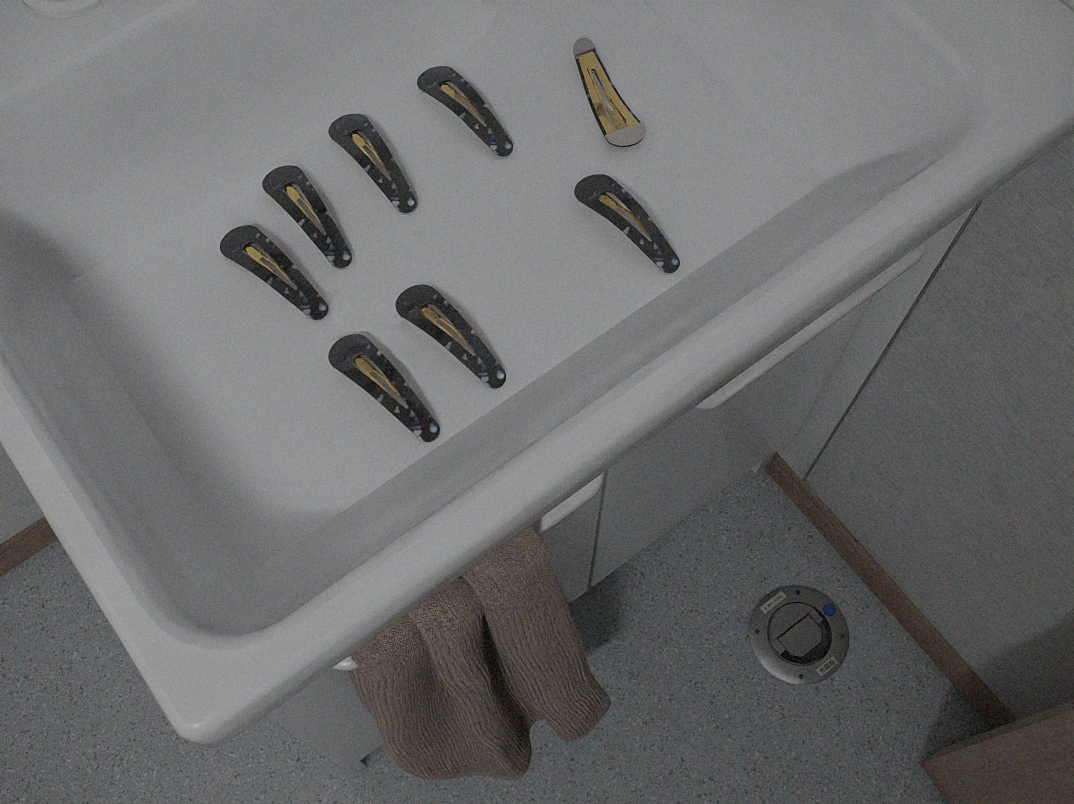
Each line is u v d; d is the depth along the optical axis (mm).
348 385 684
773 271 641
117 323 701
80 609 1354
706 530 1390
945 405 1004
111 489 585
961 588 1179
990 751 1089
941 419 1023
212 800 1270
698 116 760
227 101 716
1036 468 944
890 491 1187
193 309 705
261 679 499
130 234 722
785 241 707
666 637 1340
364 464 665
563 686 894
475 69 776
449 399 681
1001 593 1115
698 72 774
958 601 1202
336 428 674
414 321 689
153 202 725
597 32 788
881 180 703
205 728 492
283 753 1290
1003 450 969
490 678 833
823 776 1279
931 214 593
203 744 507
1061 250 773
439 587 544
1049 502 957
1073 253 765
